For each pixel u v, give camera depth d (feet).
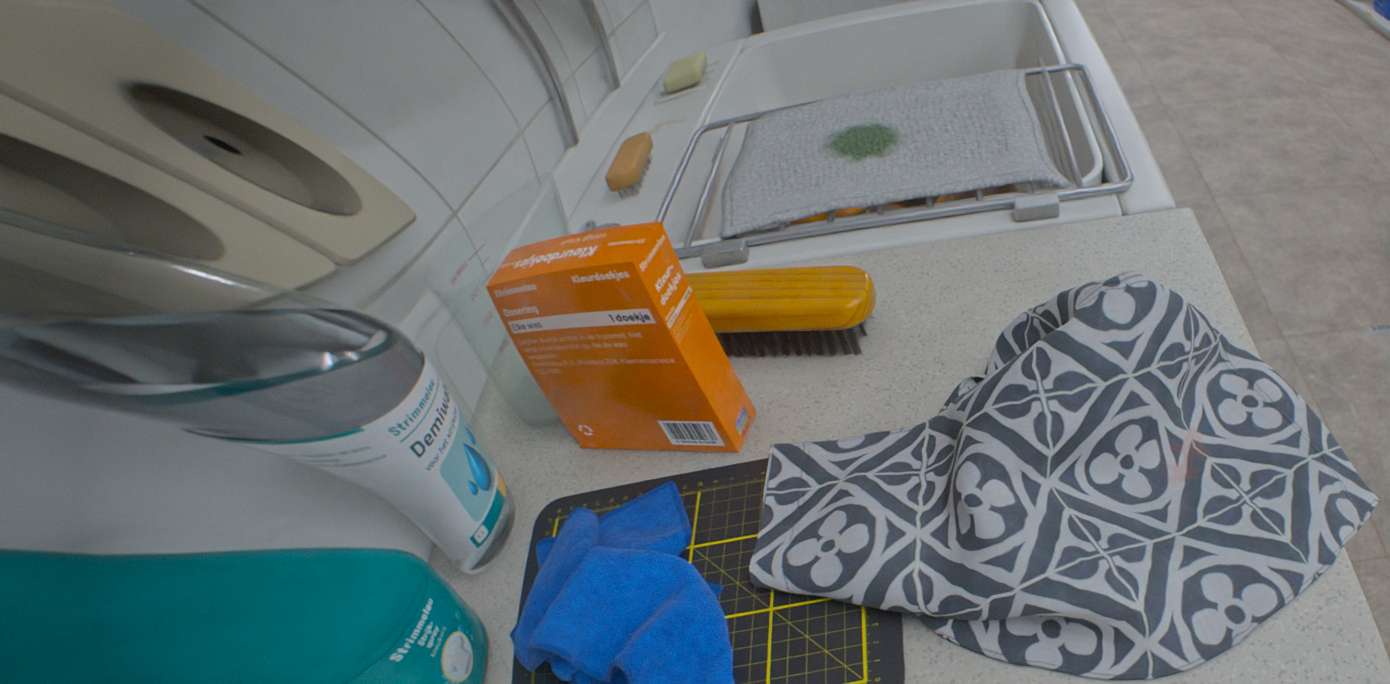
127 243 1.120
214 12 1.392
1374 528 4.634
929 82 2.432
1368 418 5.187
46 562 0.871
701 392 1.388
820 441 1.507
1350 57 9.157
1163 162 7.495
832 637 1.236
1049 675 1.170
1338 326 5.788
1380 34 9.990
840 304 1.574
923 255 1.896
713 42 3.920
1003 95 2.305
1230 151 7.536
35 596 0.865
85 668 0.890
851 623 1.249
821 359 1.685
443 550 1.305
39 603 0.867
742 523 1.402
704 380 1.387
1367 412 5.222
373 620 0.993
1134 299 1.248
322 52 1.475
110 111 1.126
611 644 1.169
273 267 1.149
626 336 1.286
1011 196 2.043
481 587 1.369
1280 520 1.294
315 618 0.954
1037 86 3.281
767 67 3.159
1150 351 1.289
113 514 1.120
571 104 2.256
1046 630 1.209
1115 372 1.262
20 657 0.876
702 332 1.373
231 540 1.168
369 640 0.987
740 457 1.520
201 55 1.347
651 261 1.198
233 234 1.136
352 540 1.270
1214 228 6.719
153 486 1.138
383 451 1.072
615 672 1.128
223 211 1.141
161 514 1.138
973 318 1.725
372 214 1.278
